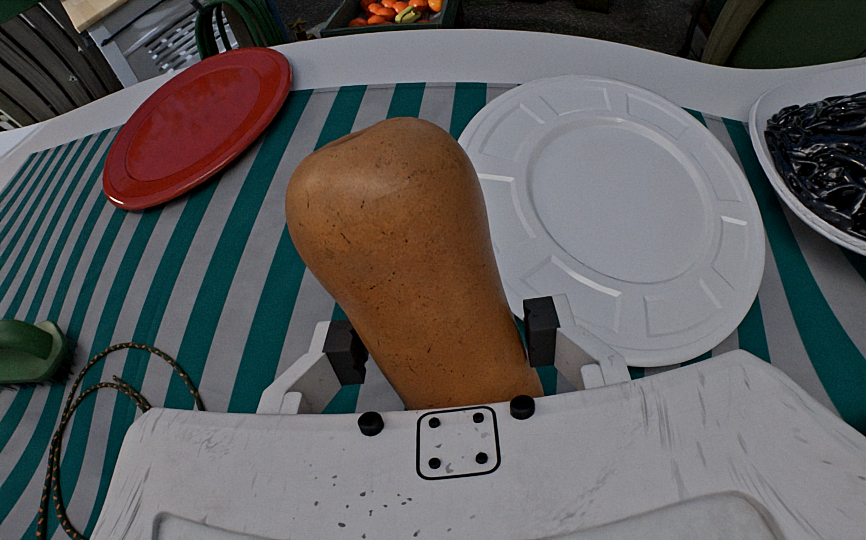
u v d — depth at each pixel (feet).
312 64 1.497
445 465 0.288
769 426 0.215
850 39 2.250
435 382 0.414
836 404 0.600
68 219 1.393
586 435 0.276
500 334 0.417
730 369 0.266
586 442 0.271
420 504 0.266
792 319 0.694
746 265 0.733
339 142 0.419
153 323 1.029
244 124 1.301
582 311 0.792
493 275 0.411
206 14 2.525
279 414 0.363
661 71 1.199
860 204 0.690
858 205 0.691
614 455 0.254
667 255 0.835
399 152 0.342
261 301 1.001
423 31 1.490
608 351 0.362
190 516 0.273
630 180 0.950
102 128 1.726
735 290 0.716
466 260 0.378
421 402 0.438
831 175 0.727
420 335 0.393
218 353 0.950
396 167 0.338
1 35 3.725
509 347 0.427
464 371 0.407
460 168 0.367
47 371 0.880
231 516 0.274
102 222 1.304
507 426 0.302
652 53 1.261
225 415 0.367
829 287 0.711
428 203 0.343
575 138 1.048
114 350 1.010
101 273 1.173
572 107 1.082
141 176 1.318
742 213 0.801
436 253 0.359
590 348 0.372
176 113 1.479
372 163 0.339
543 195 0.975
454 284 0.378
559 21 6.059
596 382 0.339
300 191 0.366
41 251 1.348
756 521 0.185
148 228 1.219
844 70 0.914
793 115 0.866
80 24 2.655
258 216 1.140
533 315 0.431
